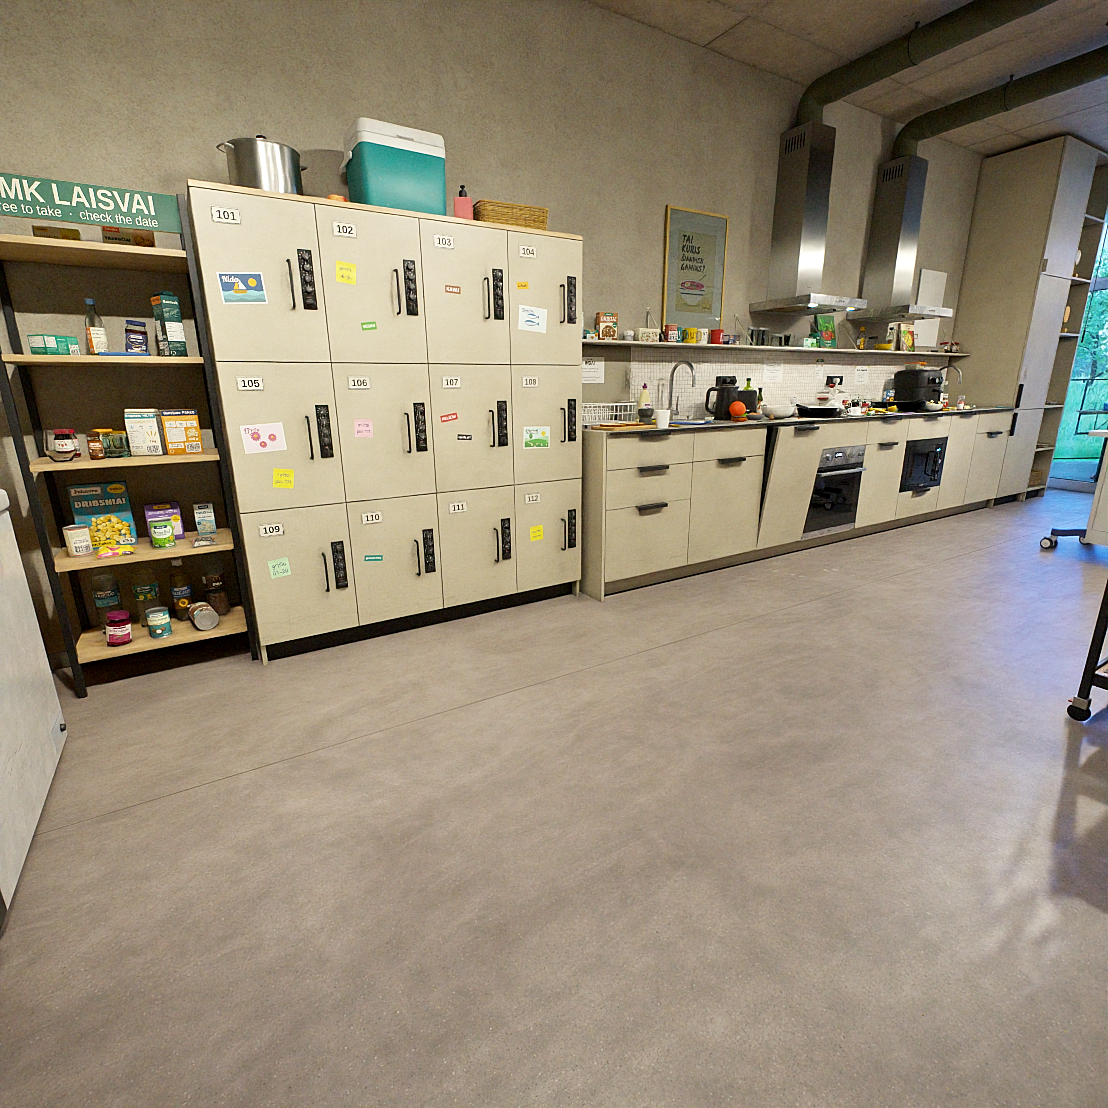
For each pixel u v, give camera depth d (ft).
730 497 11.367
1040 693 7.054
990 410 15.821
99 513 7.479
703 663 7.937
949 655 8.074
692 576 11.599
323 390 7.548
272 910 4.236
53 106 6.786
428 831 4.976
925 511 15.381
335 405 7.701
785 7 9.923
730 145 11.886
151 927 4.114
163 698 7.213
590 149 10.338
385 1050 3.326
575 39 9.761
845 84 11.397
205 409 8.230
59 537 7.630
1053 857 4.615
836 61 11.591
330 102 8.178
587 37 9.858
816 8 9.960
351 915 4.187
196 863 4.669
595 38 9.934
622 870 4.546
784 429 11.269
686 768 5.753
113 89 7.015
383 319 7.732
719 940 3.960
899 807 5.183
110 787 5.588
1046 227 15.462
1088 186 15.992
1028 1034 3.363
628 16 10.103
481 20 8.947
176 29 7.184
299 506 7.715
